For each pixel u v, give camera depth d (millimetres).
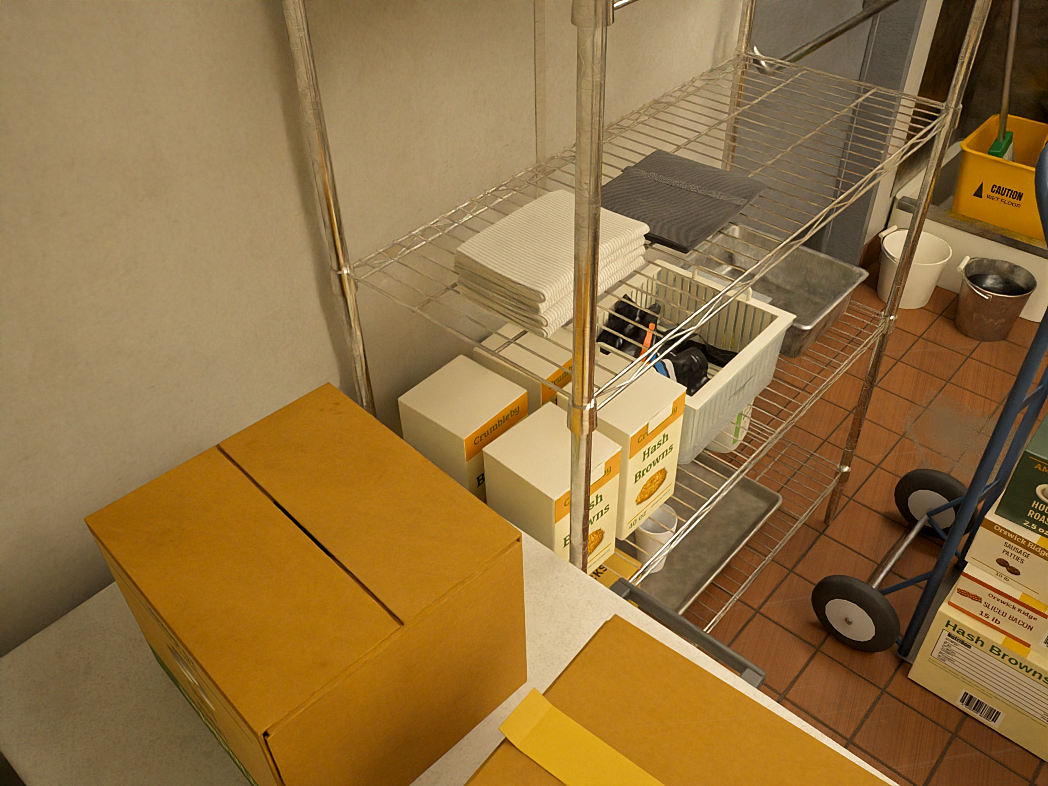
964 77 1567
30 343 1003
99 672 1079
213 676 778
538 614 1127
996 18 3112
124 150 989
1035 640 1744
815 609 2070
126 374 1113
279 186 1164
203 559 875
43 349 1018
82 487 1136
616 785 718
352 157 1235
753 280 1264
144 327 1104
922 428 2607
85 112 940
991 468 1643
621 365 1434
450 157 1380
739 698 774
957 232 2990
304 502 928
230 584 852
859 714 1945
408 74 1246
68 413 1076
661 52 1685
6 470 1047
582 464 1089
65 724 1029
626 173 1413
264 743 750
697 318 1802
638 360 1098
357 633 808
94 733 1020
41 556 1134
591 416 1036
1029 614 1722
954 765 1856
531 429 1328
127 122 978
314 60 1071
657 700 775
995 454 1618
